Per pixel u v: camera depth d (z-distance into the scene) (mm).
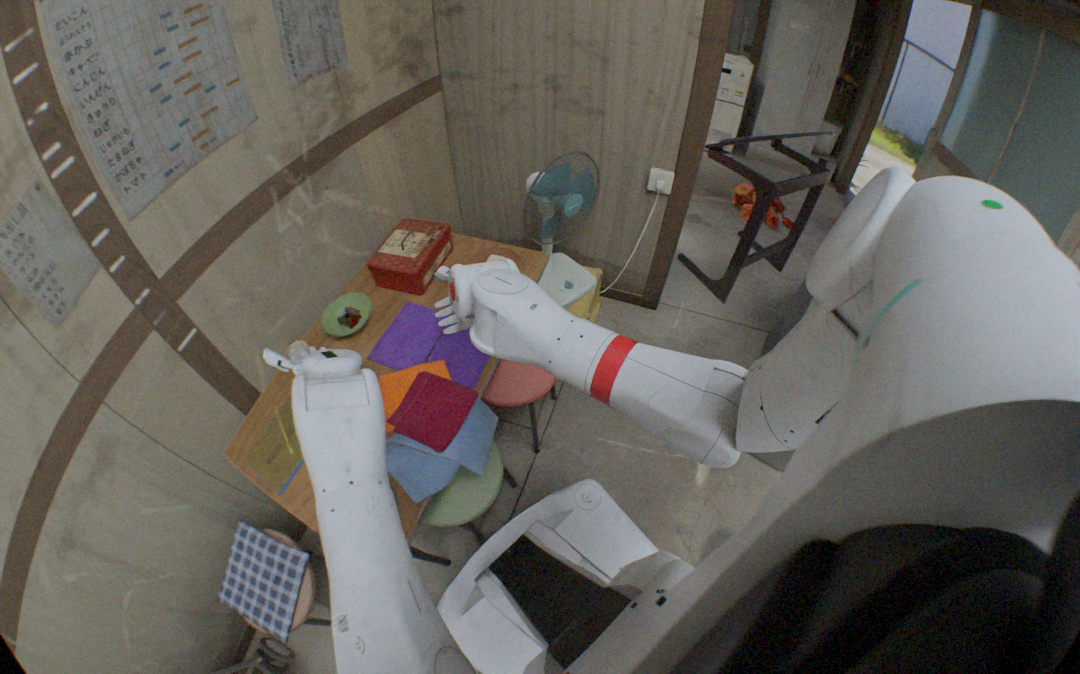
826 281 153
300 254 850
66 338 276
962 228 60
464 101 1234
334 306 926
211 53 417
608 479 1187
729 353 1520
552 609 413
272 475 627
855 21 1796
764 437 260
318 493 275
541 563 573
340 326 911
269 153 661
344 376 372
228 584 540
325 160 835
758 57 2493
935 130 1154
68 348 281
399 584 229
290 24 556
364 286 1017
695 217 2195
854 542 58
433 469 675
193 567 535
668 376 366
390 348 868
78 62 166
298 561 623
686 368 368
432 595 917
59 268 250
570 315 451
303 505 604
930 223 76
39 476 180
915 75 3800
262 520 811
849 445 58
